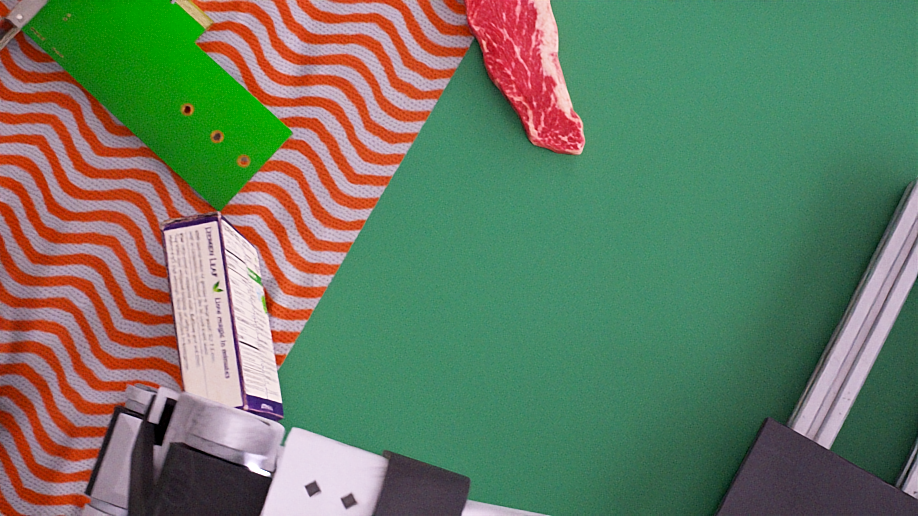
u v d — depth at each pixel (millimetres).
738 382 566
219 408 294
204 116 594
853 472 530
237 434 292
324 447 289
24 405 579
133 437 354
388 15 605
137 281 587
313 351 578
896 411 560
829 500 528
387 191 590
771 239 577
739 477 532
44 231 594
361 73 601
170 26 597
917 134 583
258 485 289
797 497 529
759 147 585
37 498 571
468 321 577
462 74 599
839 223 577
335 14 607
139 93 593
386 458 301
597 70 596
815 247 575
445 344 576
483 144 592
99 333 583
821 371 545
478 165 590
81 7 596
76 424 576
